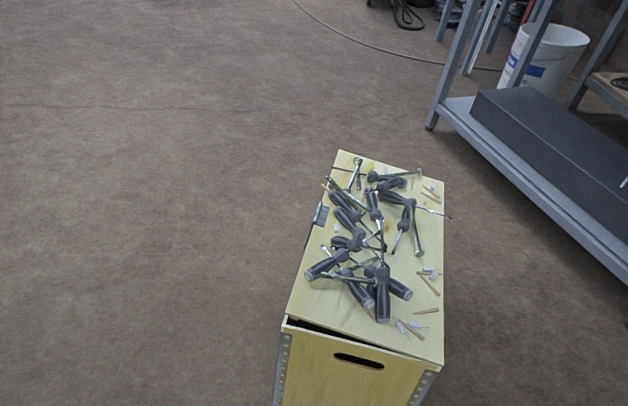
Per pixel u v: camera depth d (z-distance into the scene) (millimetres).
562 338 1328
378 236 1021
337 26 3084
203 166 1791
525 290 1454
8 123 1868
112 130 1911
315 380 951
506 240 1625
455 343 1278
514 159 1729
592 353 1299
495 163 1765
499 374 1219
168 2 3094
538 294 1446
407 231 1055
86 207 1550
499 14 2795
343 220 1002
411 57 2777
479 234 1637
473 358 1248
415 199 1052
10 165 1674
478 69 2743
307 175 1813
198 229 1523
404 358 826
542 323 1361
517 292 1444
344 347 847
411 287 930
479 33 2512
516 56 2165
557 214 1535
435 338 850
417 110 2304
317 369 921
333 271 887
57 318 1220
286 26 2998
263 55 2631
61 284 1304
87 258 1384
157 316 1252
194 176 1737
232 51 2628
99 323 1220
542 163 1651
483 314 1365
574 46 2032
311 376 944
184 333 1219
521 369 1237
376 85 2477
